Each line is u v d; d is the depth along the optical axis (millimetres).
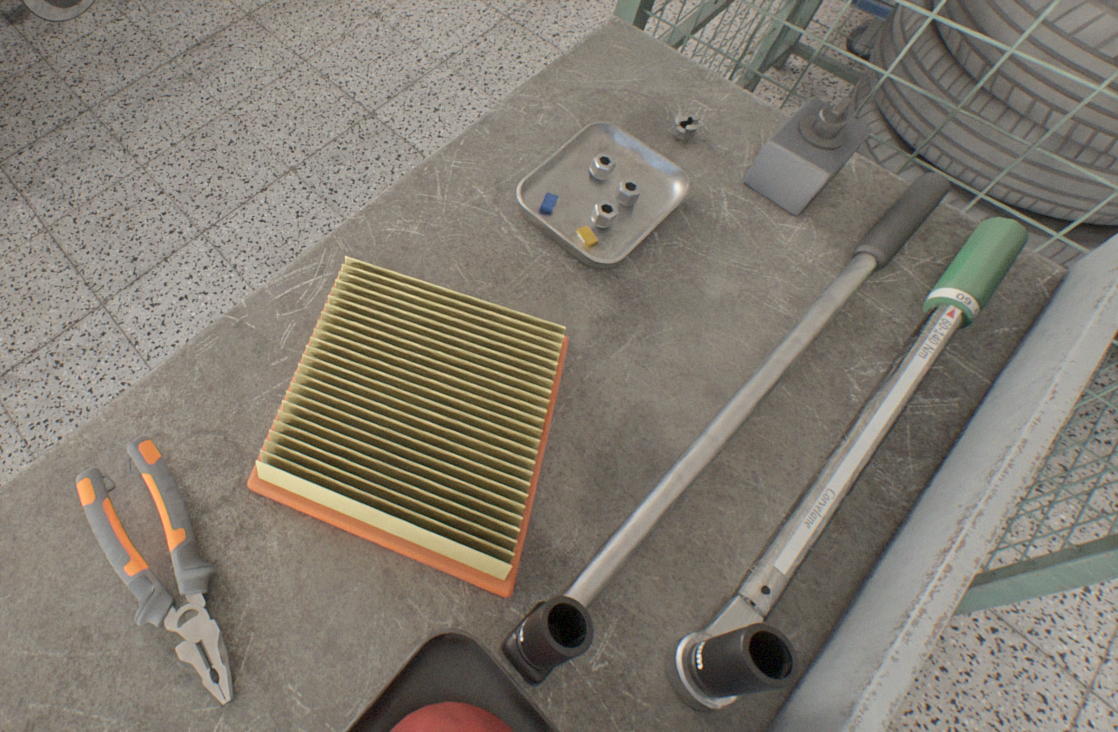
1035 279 610
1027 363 527
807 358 579
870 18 2092
